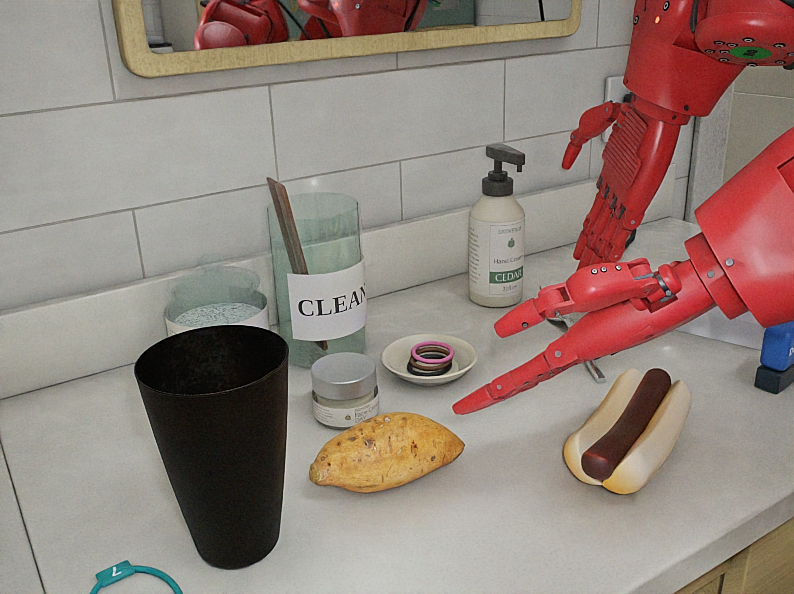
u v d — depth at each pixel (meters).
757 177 0.427
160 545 0.524
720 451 0.603
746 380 0.703
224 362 0.515
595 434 0.562
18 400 0.710
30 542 0.532
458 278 0.952
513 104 0.946
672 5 0.605
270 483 0.478
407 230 0.900
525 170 0.990
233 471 0.455
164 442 0.452
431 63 0.866
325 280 0.710
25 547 0.525
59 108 0.676
